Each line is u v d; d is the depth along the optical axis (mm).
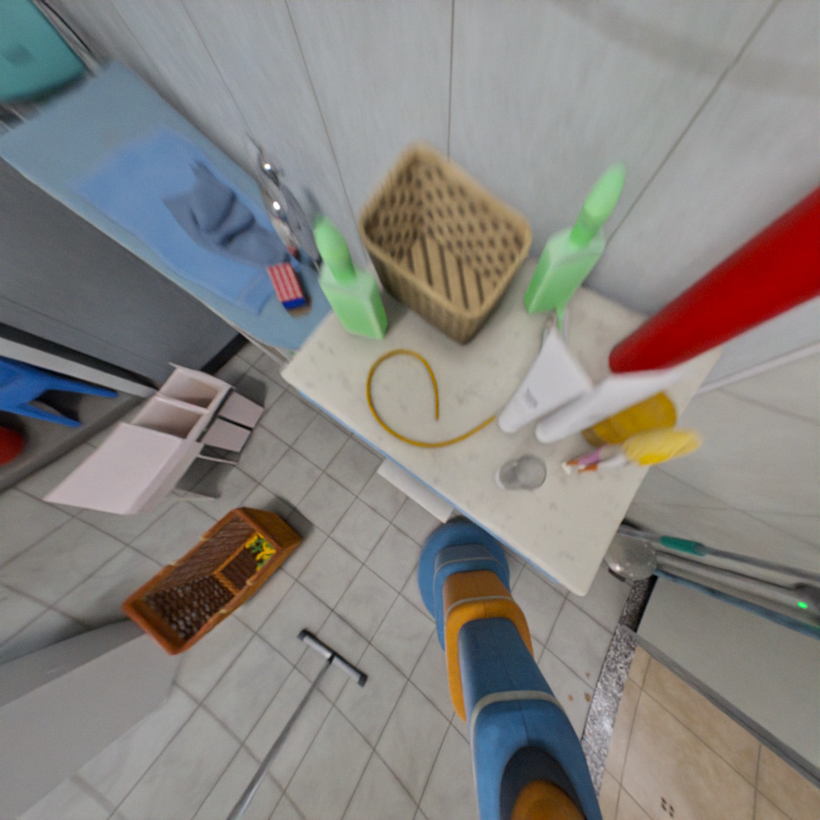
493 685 414
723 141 253
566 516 297
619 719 1178
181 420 1257
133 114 685
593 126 276
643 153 272
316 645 1187
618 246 323
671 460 584
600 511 299
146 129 681
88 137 669
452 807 1118
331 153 483
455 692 573
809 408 383
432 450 312
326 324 347
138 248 628
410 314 352
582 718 1173
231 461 1373
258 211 656
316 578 1267
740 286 220
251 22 438
